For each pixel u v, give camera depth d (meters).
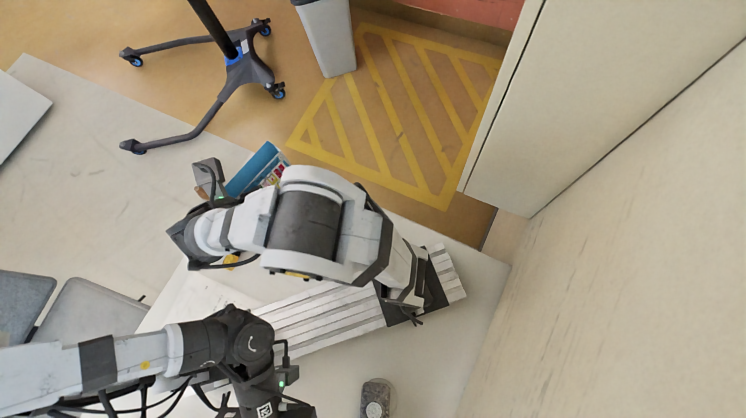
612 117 0.378
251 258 0.436
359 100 1.735
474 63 1.719
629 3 0.271
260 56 1.924
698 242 0.215
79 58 2.116
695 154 0.257
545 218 0.598
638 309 0.243
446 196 1.505
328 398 0.651
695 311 0.194
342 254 0.295
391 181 1.563
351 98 1.748
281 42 1.938
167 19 2.128
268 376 0.440
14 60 2.191
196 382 0.509
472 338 0.652
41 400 0.283
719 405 0.157
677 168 0.272
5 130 1.814
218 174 0.546
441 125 1.627
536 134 0.462
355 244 0.300
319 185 0.280
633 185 0.332
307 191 0.278
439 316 0.673
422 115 1.657
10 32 2.291
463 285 0.686
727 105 0.246
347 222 0.304
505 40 1.690
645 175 0.318
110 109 1.940
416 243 0.727
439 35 1.806
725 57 0.274
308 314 0.664
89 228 1.696
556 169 0.511
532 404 0.339
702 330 0.183
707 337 0.179
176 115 1.863
